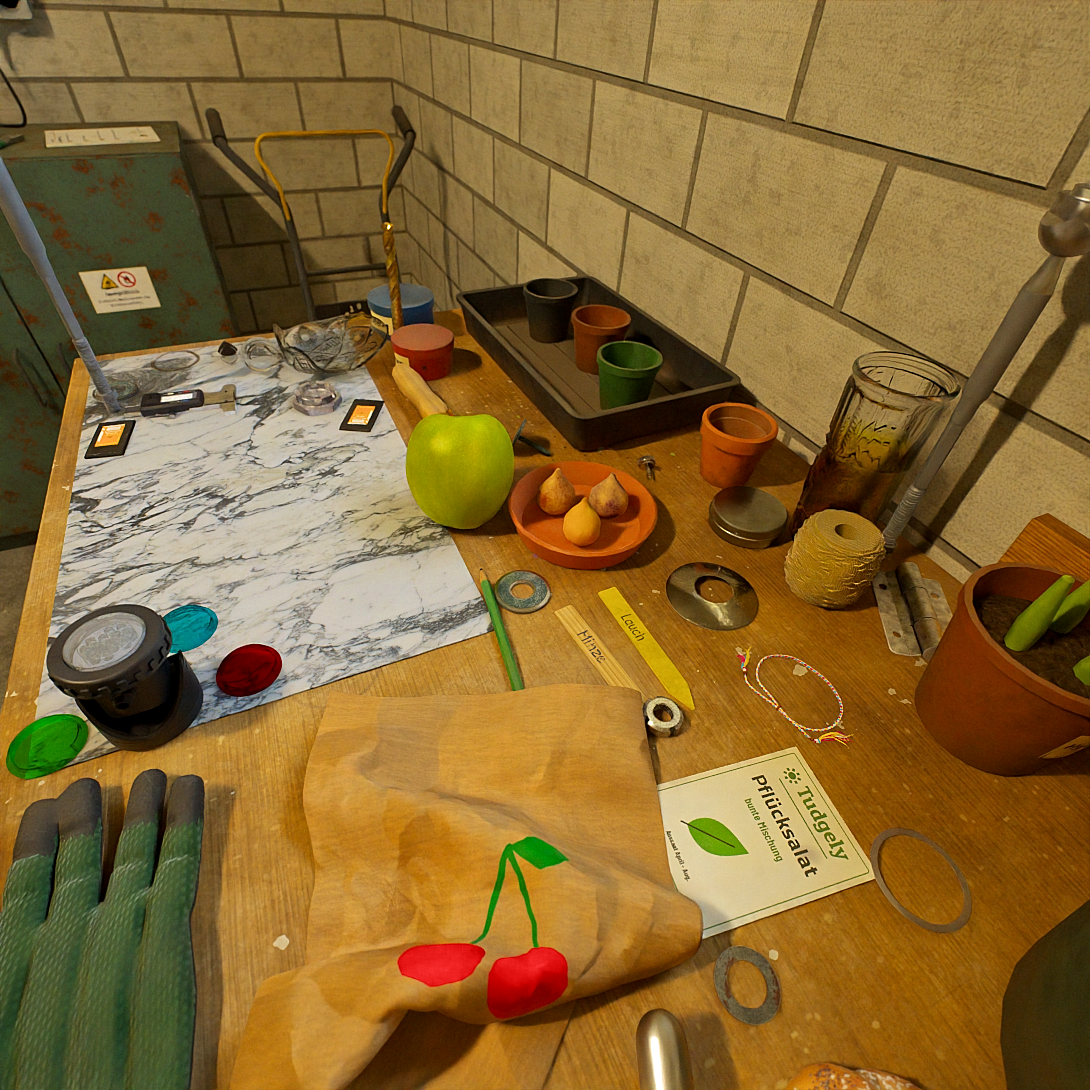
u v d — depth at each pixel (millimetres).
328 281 1871
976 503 483
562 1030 278
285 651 425
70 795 330
